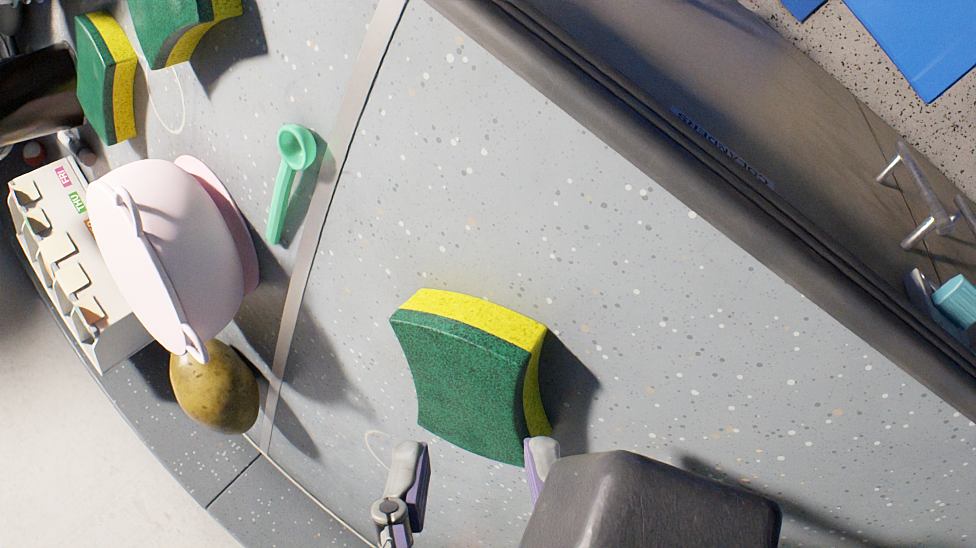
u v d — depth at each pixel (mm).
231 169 268
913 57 158
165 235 223
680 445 219
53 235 333
